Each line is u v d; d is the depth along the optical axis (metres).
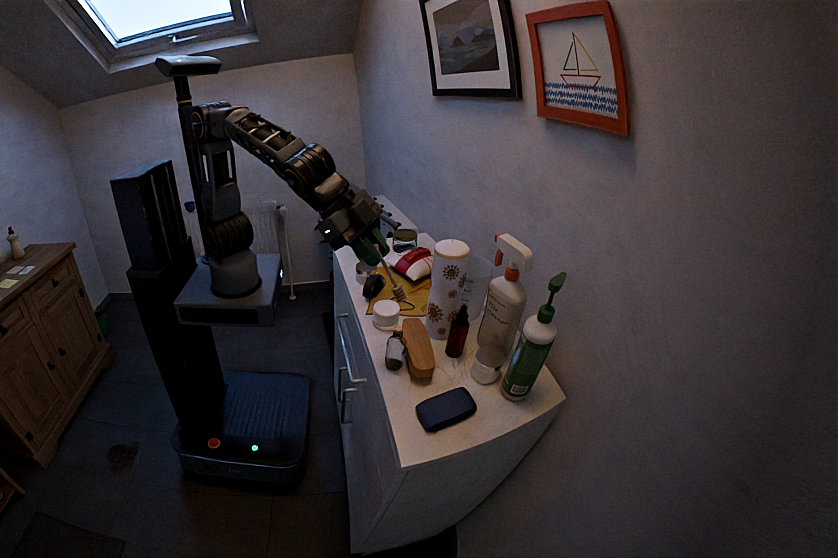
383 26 1.229
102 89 2.048
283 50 1.801
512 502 0.251
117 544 0.684
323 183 0.521
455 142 0.827
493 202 0.658
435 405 0.409
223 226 0.850
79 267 2.247
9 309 1.166
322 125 1.970
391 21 1.129
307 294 2.230
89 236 2.438
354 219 0.486
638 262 0.169
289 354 1.686
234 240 0.851
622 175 0.229
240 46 1.755
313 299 2.157
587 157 0.322
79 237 2.306
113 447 1.192
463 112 0.755
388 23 1.165
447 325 0.563
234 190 0.848
